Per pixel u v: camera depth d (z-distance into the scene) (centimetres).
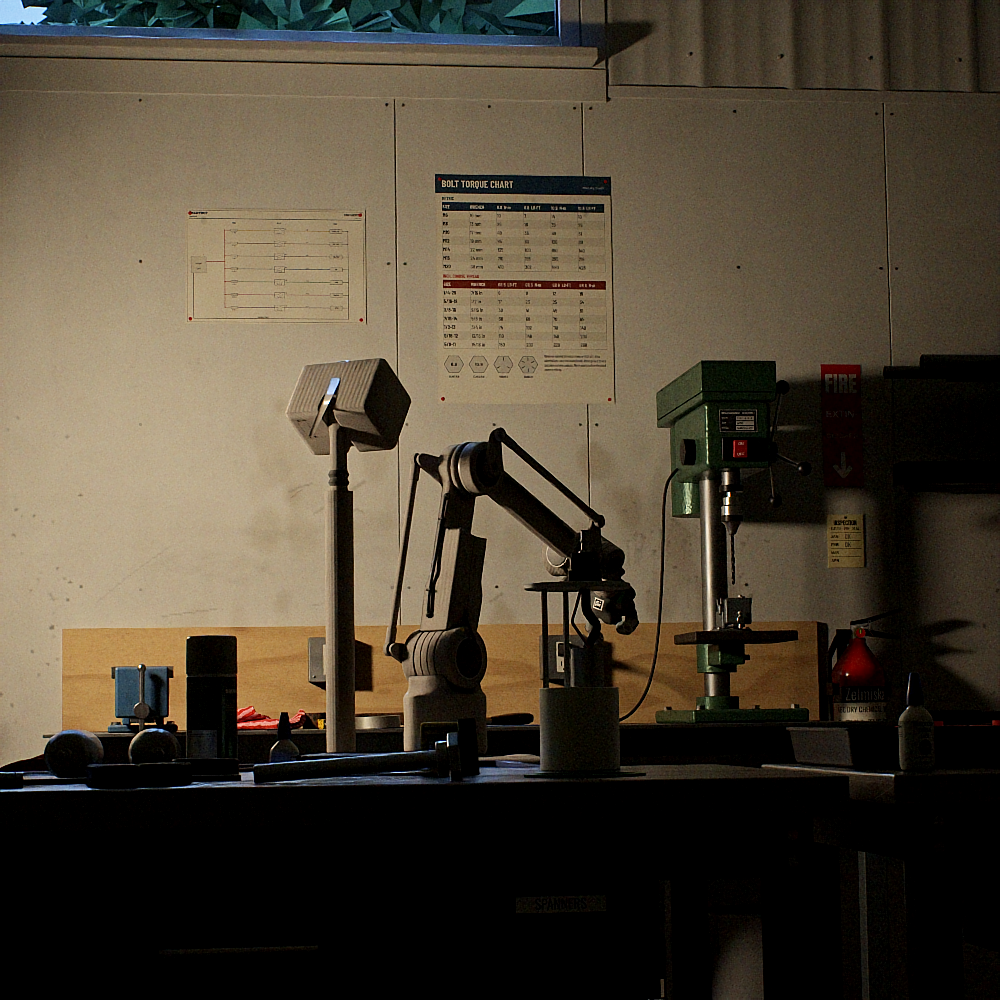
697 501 545.0
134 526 543.8
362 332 554.8
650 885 228.9
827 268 570.9
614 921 227.7
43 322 545.4
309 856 224.5
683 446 522.3
